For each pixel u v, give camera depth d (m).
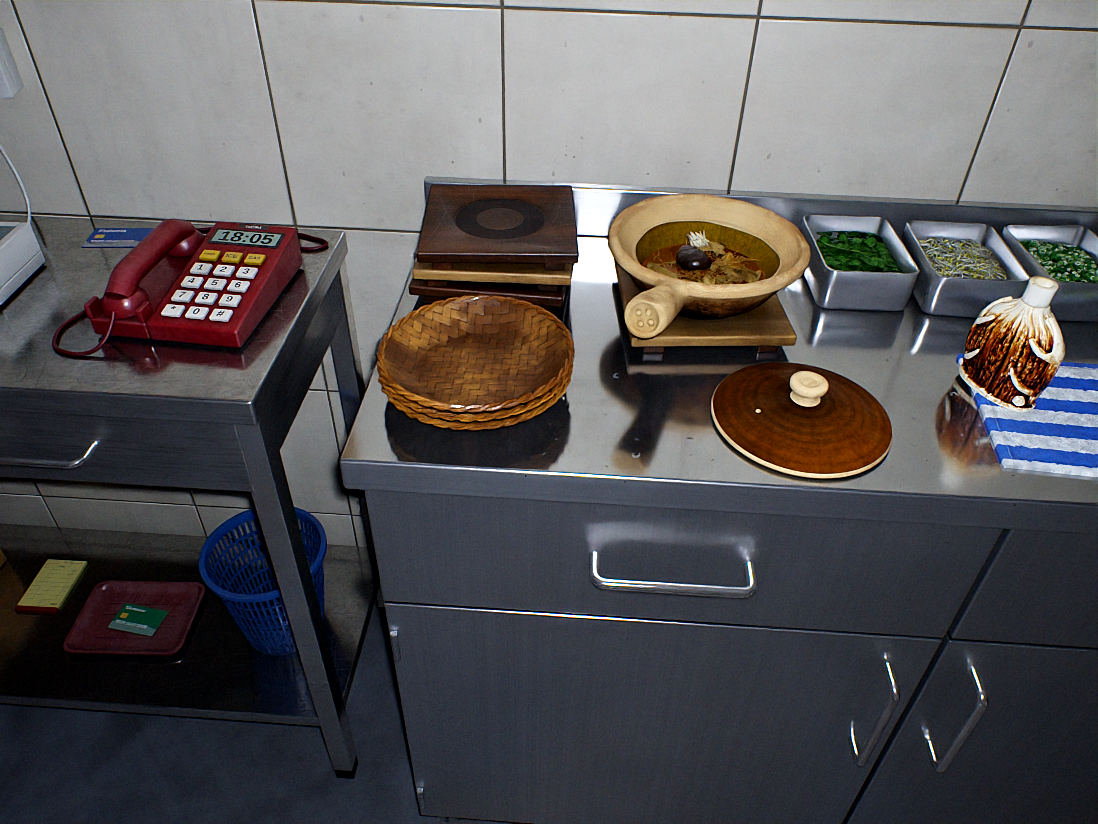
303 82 1.055
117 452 0.954
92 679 1.368
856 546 0.822
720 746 1.081
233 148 1.118
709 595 0.820
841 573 0.849
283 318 1.000
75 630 1.426
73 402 0.892
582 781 1.166
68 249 1.121
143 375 0.907
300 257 1.082
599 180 1.113
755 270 0.970
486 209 1.029
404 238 1.189
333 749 1.368
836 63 0.998
